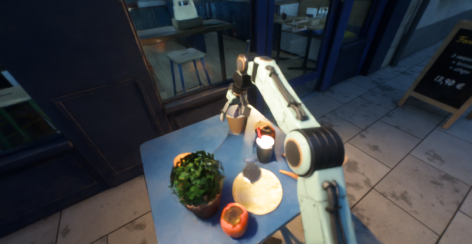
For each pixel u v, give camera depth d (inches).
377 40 100.11
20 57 33.24
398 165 59.37
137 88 46.95
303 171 9.20
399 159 61.23
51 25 33.32
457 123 73.72
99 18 36.34
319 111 85.27
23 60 33.63
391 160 61.08
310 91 96.83
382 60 113.54
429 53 135.77
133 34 40.69
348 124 76.82
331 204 8.34
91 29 36.52
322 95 96.48
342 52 92.48
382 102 88.36
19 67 33.80
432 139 67.57
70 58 37.01
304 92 94.15
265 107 82.84
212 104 63.93
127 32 39.92
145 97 48.96
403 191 52.31
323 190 8.69
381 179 55.70
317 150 8.72
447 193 51.17
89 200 55.36
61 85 38.40
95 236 47.16
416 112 80.79
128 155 55.32
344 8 75.01
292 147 9.60
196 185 16.03
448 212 47.20
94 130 46.45
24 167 42.91
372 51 104.07
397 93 94.08
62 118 41.44
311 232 9.37
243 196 22.93
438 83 72.32
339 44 86.13
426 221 45.79
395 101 88.44
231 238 19.31
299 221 47.40
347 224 8.70
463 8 149.53
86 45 37.33
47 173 46.28
